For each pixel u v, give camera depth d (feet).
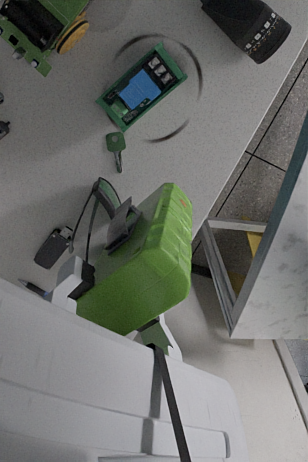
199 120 1.073
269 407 3.367
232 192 4.486
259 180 4.385
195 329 3.983
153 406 0.421
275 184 4.431
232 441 0.517
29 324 0.342
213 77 0.986
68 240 1.310
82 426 0.322
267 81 0.995
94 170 1.169
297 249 2.070
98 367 0.387
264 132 3.962
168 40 0.911
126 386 0.405
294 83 3.579
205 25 0.886
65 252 1.396
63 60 0.930
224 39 0.912
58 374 0.333
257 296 2.328
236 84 1.001
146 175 1.192
